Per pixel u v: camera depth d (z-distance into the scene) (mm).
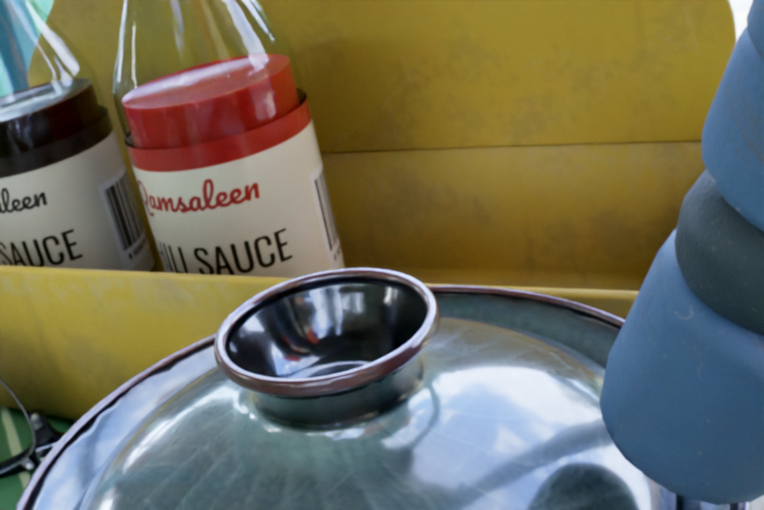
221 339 110
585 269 251
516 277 264
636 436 83
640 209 234
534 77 233
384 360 96
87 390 249
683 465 79
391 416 102
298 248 228
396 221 279
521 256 261
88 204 265
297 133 222
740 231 67
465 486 94
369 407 101
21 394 269
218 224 222
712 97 209
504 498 93
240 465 106
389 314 115
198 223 223
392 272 115
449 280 276
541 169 245
